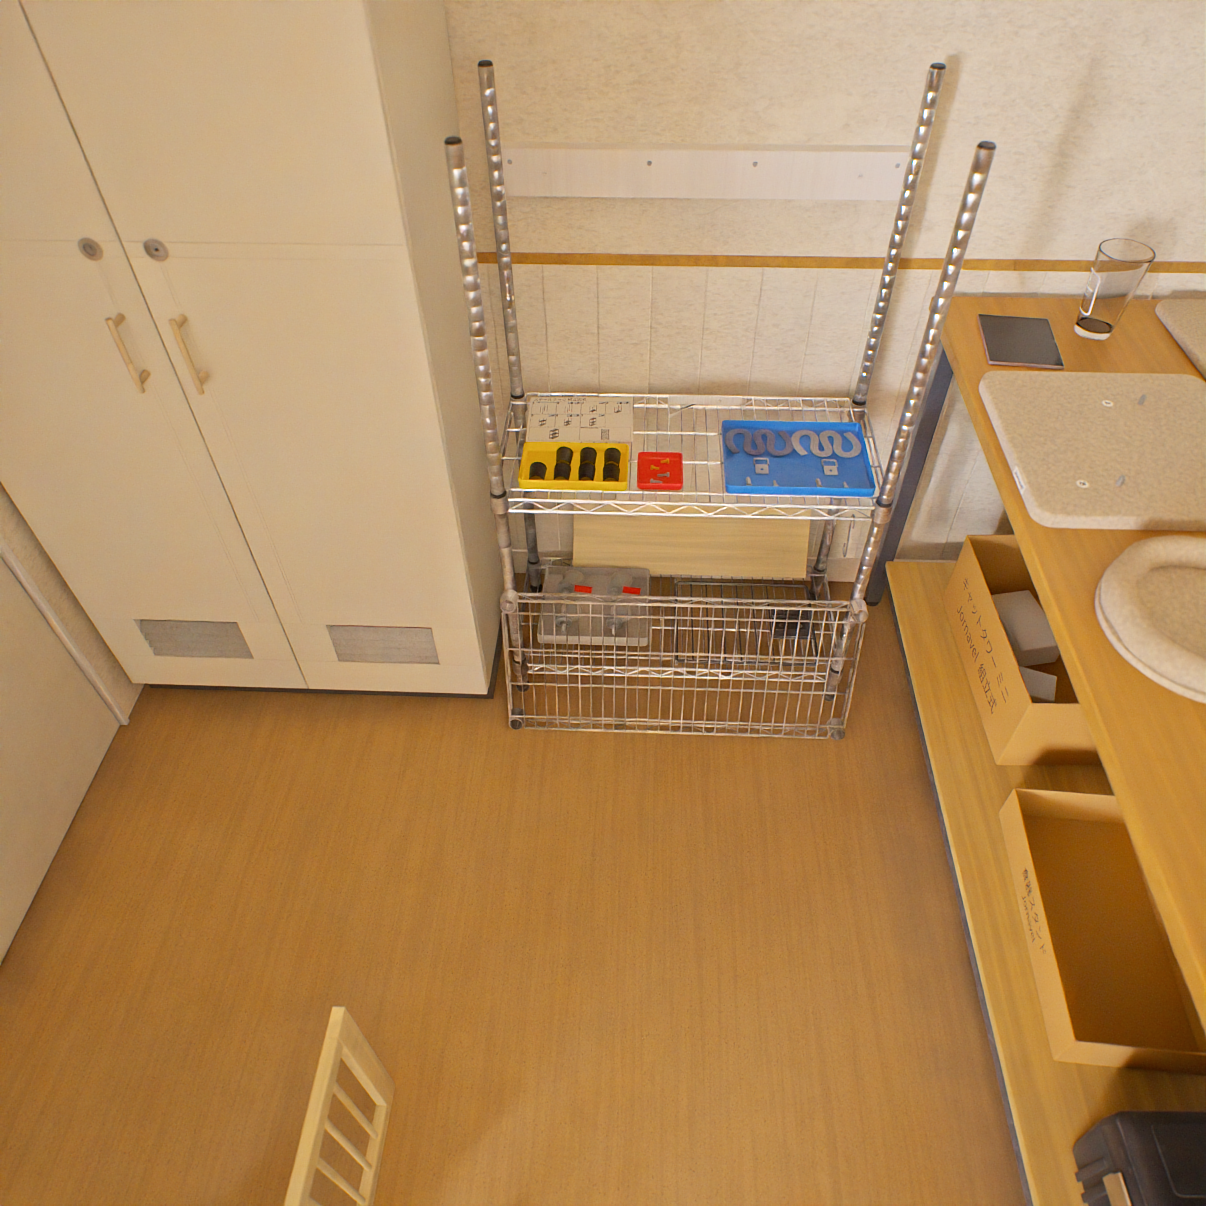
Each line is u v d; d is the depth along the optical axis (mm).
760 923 1692
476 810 1858
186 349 1320
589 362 1857
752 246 1662
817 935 1675
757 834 1816
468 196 1245
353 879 1758
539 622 2036
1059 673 1881
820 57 1429
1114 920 1523
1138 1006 1428
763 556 2140
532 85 1478
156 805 1872
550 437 1758
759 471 1674
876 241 1644
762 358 1832
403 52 1175
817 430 1762
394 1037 1560
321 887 1747
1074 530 1251
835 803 1862
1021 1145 1310
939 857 1779
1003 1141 1446
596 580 2161
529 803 1868
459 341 1574
